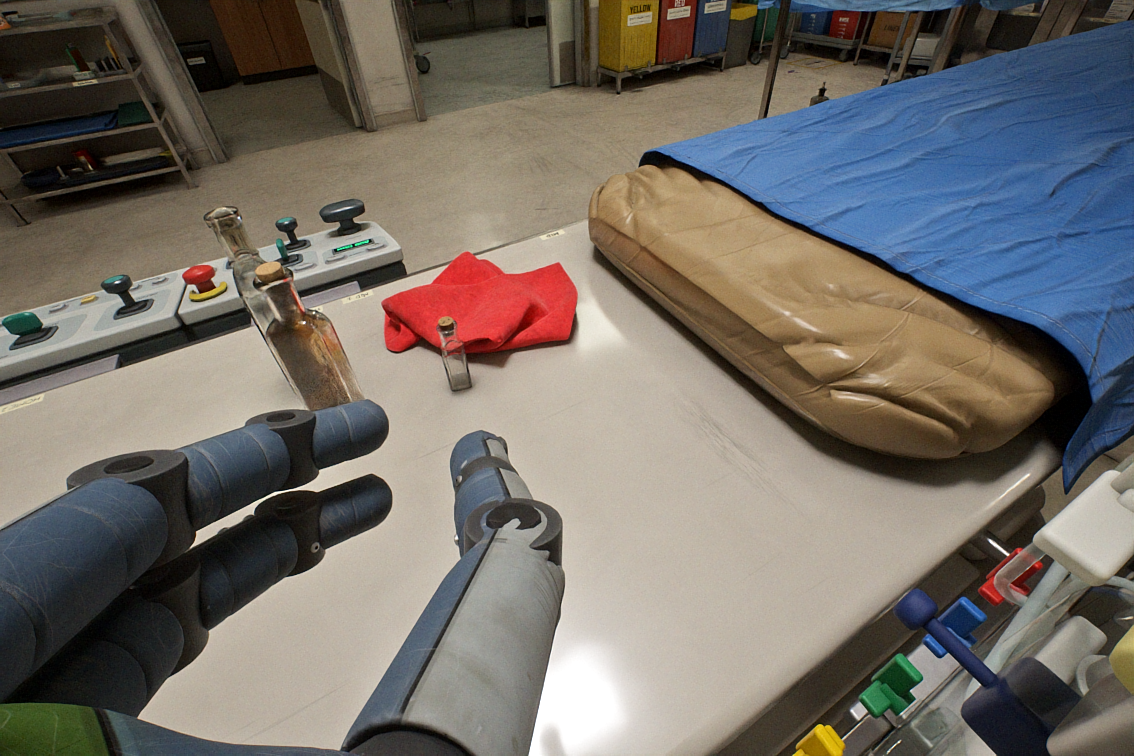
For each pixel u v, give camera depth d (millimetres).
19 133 2729
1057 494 1179
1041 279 341
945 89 686
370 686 252
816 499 317
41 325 489
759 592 276
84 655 78
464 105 4118
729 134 596
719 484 329
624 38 3867
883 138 563
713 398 388
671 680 246
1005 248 373
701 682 245
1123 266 341
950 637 127
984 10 3438
